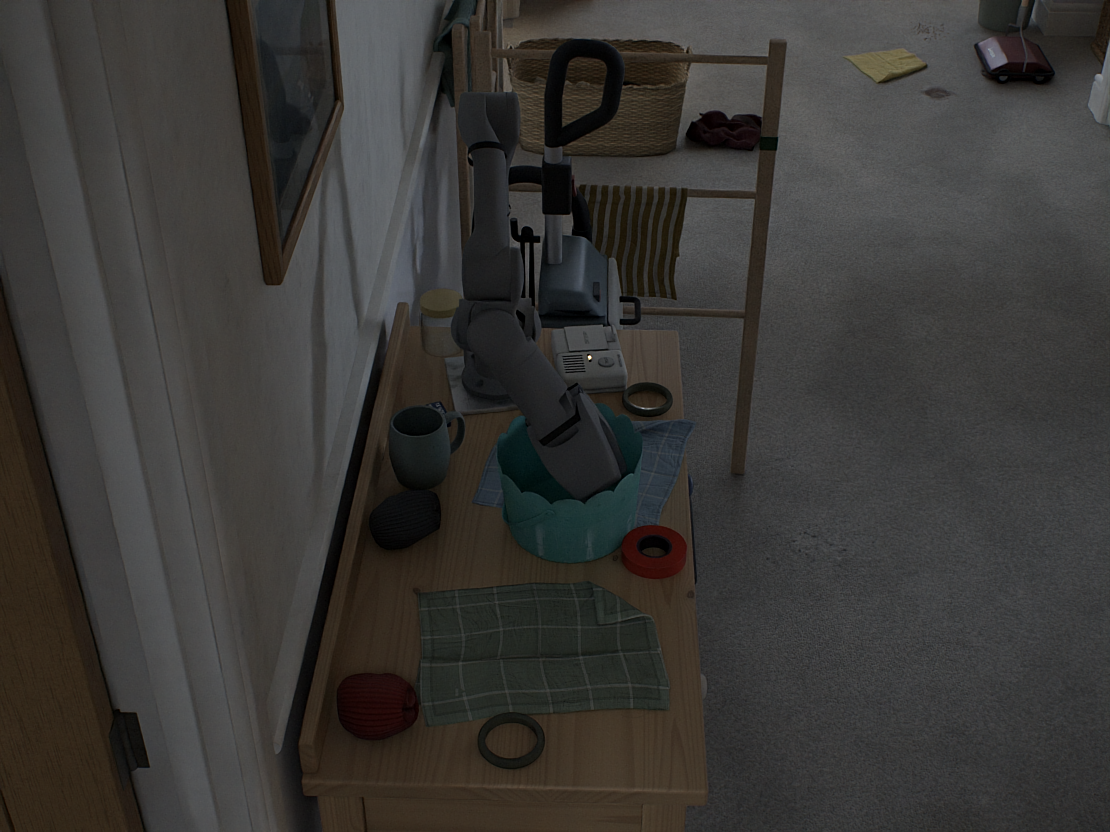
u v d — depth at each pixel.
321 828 1.825
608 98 2.480
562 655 1.731
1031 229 4.210
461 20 2.839
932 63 5.186
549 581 1.836
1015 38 5.180
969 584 3.001
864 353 3.691
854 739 2.667
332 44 1.718
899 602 2.958
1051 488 3.254
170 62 1.121
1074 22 5.357
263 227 1.412
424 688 1.673
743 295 3.917
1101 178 4.468
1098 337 3.750
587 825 1.657
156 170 1.036
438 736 1.631
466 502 1.961
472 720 1.650
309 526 1.710
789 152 4.613
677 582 1.834
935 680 2.785
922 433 3.419
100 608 1.266
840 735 2.675
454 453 2.048
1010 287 3.950
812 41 5.351
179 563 1.232
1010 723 2.698
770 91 2.747
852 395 3.543
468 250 1.758
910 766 2.616
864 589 2.989
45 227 1.028
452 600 1.806
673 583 1.833
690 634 1.760
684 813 1.621
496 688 1.670
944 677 2.791
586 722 1.647
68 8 0.945
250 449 1.407
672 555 1.847
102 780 1.341
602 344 2.208
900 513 3.184
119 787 1.355
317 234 1.724
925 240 4.158
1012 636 2.880
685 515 1.940
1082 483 3.268
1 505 1.145
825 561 3.058
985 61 5.096
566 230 4.206
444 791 1.581
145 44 1.000
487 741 1.625
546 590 1.820
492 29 3.304
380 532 1.859
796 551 3.084
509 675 1.680
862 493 3.240
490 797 1.585
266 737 1.420
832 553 3.079
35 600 1.206
